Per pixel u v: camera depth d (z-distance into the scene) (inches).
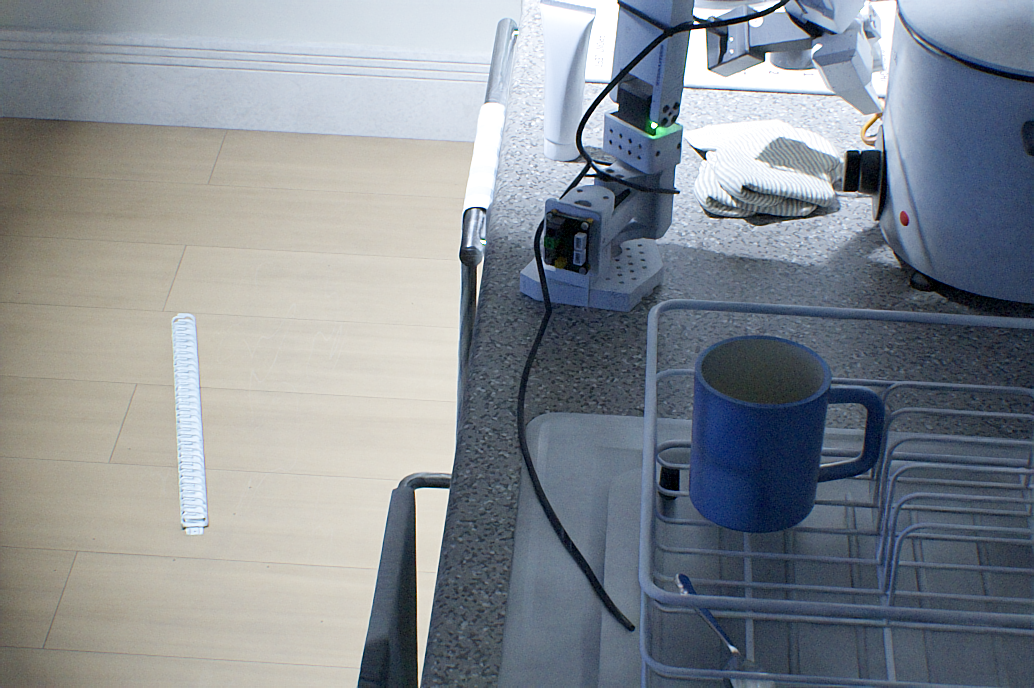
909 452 65.47
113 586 119.02
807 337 70.47
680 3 69.21
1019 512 61.97
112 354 136.46
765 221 76.12
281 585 119.45
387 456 128.88
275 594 118.84
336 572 120.43
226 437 129.95
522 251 74.16
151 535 122.55
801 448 59.71
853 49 74.81
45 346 136.96
